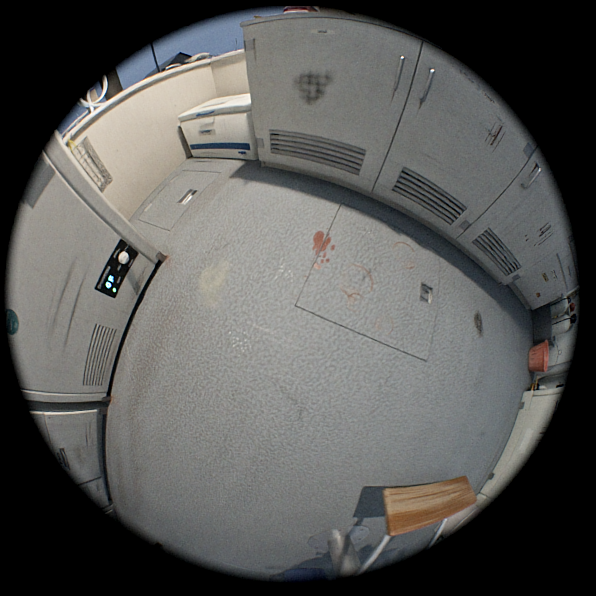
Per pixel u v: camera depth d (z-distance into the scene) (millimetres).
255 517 304
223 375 515
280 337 556
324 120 464
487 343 514
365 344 545
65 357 217
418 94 197
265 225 691
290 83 334
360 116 391
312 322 570
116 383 469
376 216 716
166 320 569
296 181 784
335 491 363
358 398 490
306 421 470
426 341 540
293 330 563
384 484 354
